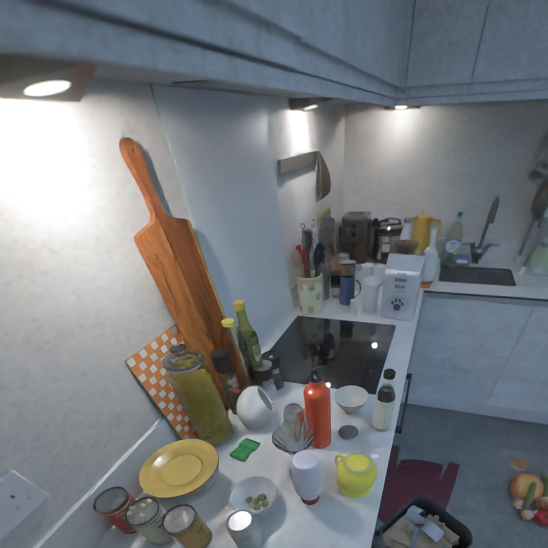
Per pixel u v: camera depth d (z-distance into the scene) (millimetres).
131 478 763
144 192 637
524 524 1689
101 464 687
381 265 1730
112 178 586
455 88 1322
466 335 1829
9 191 450
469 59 1248
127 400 718
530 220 1810
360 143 1766
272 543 695
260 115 971
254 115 943
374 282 1410
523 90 1277
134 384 728
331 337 1342
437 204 1874
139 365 721
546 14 1127
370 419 973
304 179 1380
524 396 2024
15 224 464
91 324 603
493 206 1734
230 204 919
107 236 598
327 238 1482
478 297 1669
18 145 450
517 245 1906
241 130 899
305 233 1355
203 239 840
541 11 1125
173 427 871
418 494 1841
